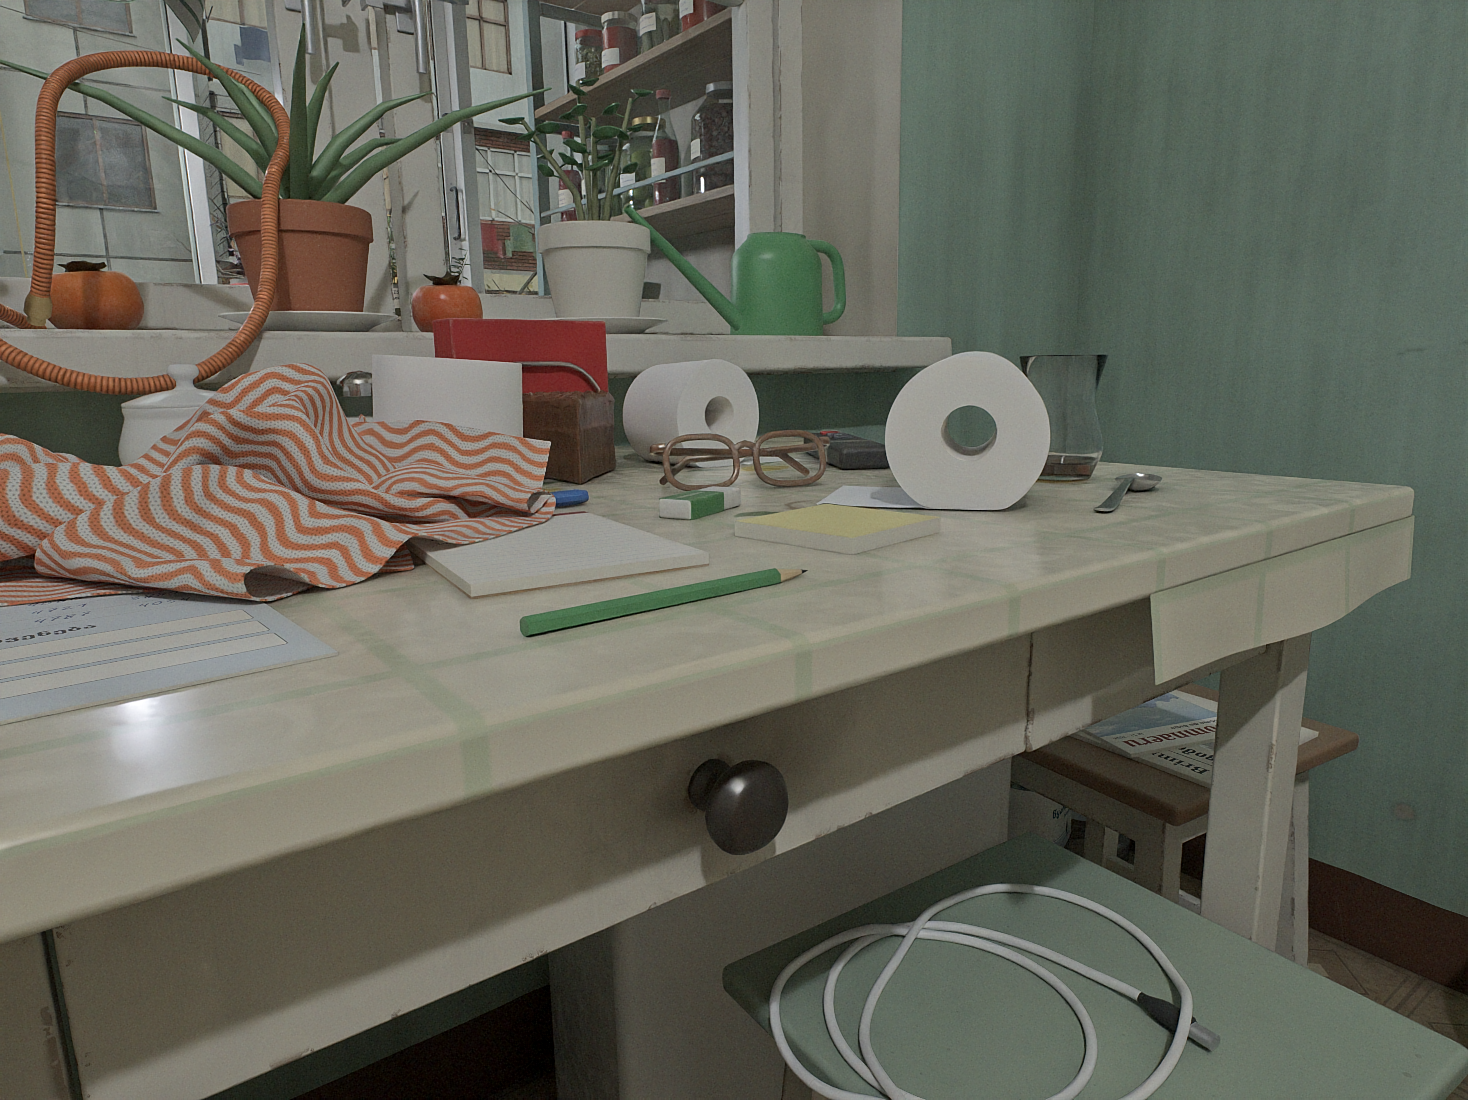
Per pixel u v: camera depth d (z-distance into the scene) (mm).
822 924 663
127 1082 241
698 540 466
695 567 403
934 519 473
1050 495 602
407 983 285
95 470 392
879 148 1273
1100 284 1502
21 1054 226
